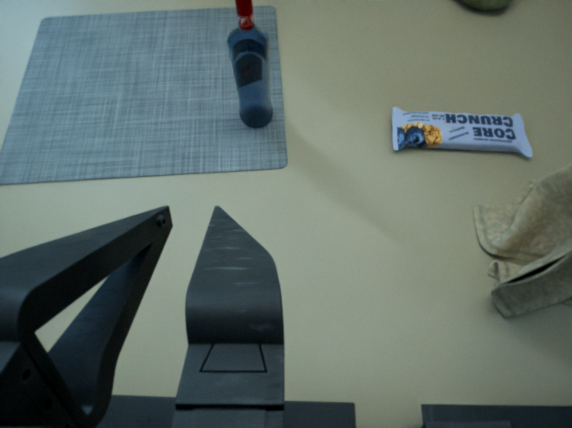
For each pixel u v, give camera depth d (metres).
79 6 0.528
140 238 0.121
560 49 0.494
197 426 0.060
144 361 0.334
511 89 0.464
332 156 0.423
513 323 0.347
